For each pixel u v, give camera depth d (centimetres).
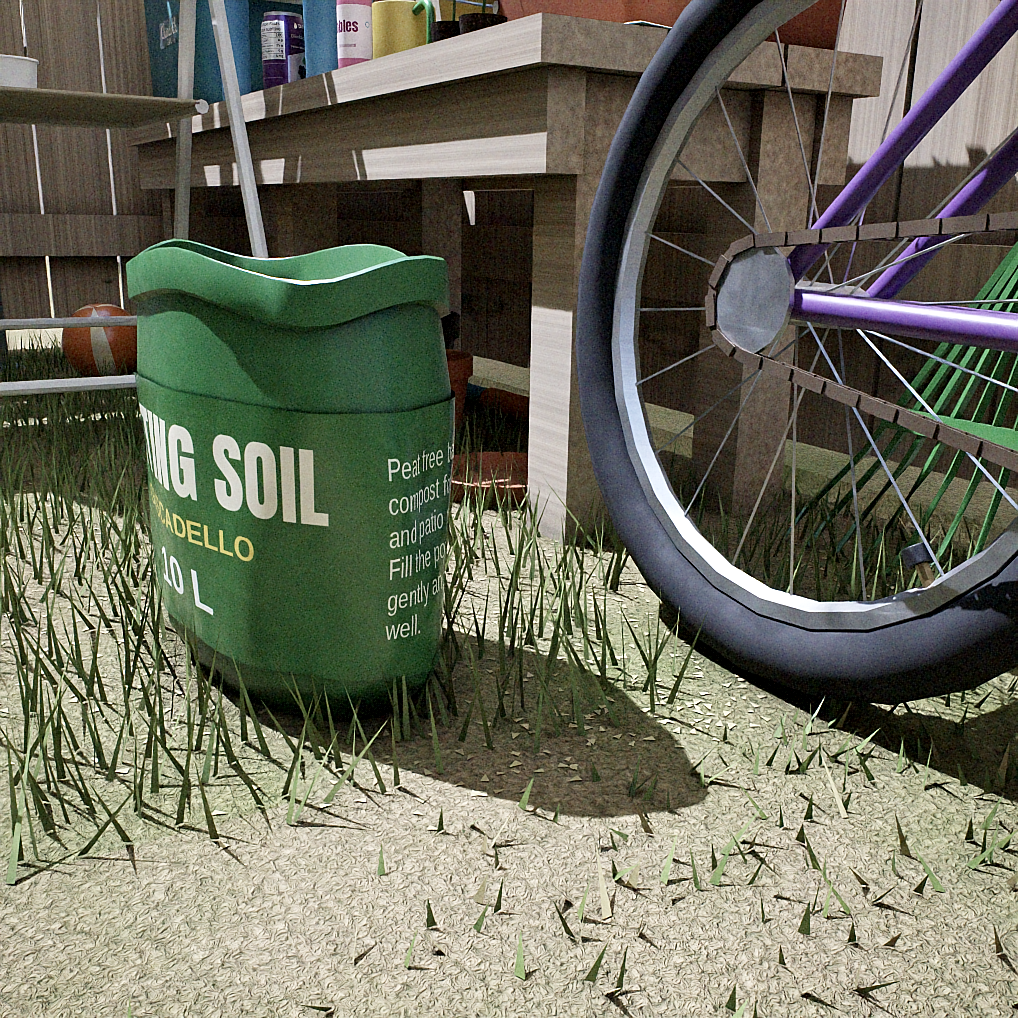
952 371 107.0
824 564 96.3
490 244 176.1
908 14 106.1
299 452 57.3
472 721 65.3
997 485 56.8
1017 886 50.2
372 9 125.5
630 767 60.2
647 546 79.1
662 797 57.2
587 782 58.5
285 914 47.1
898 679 60.1
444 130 102.6
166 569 69.8
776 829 54.4
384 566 58.8
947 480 89.9
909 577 87.8
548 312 97.7
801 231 59.7
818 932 46.6
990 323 50.8
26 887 48.7
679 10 101.2
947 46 103.0
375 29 125.5
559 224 94.4
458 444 128.4
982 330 51.1
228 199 239.7
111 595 80.0
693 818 55.2
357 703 62.5
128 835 52.8
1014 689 69.9
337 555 58.8
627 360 83.0
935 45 104.1
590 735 63.8
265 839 52.7
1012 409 101.7
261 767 59.5
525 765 60.2
